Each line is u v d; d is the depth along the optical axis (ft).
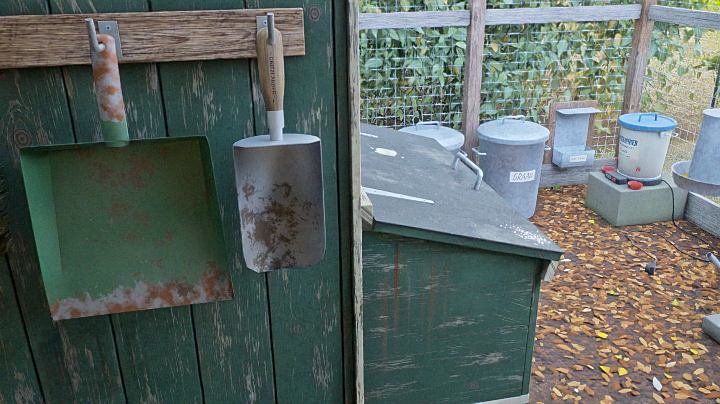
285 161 2.752
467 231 3.388
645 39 10.936
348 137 2.938
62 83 2.582
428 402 3.776
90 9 2.501
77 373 3.092
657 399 6.257
